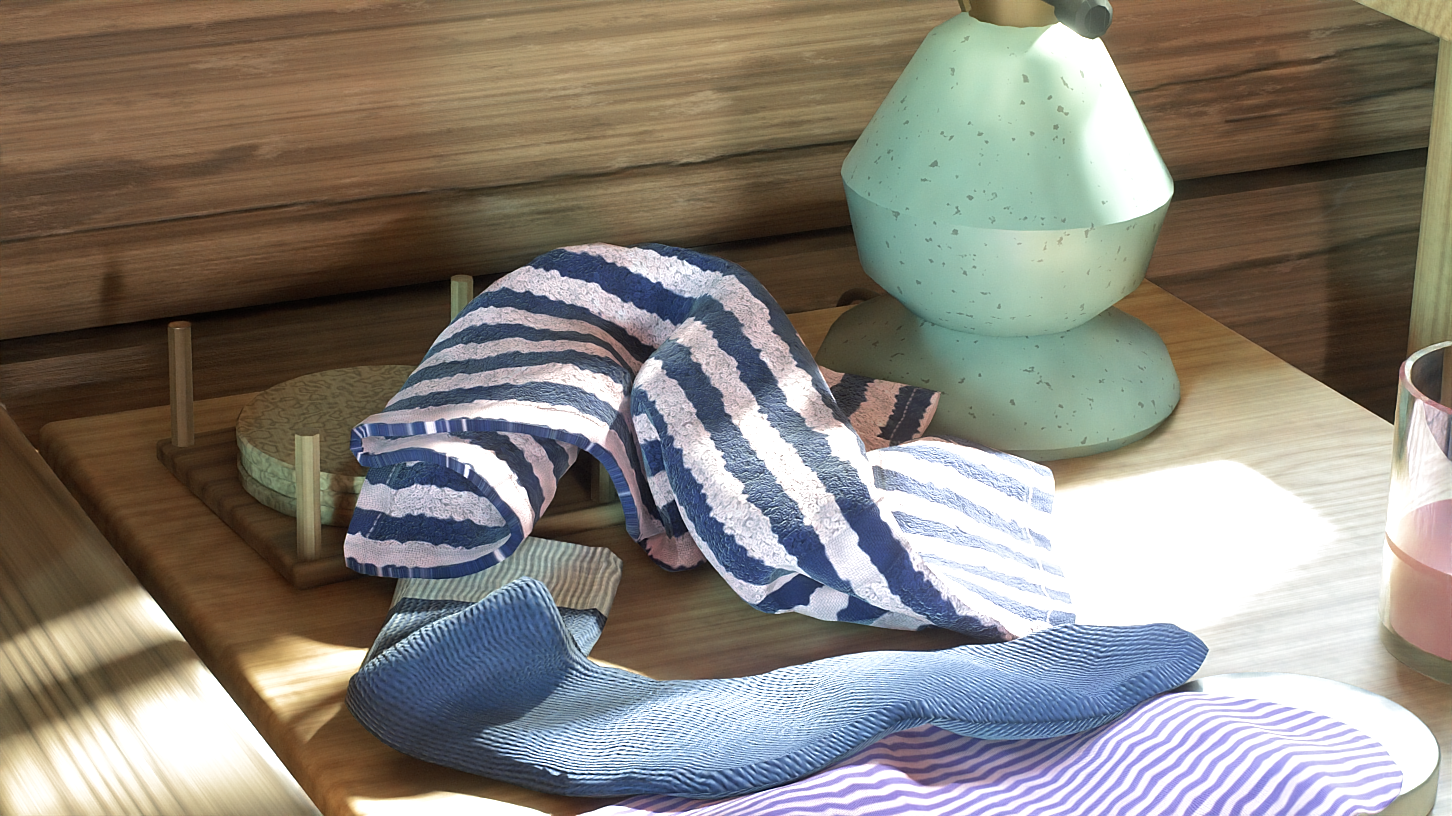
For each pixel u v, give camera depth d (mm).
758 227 1409
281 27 1272
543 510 1117
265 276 1314
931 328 1243
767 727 1006
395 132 1300
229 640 1076
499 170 1326
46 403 1289
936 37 1225
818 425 1115
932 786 994
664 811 969
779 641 1086
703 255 1193
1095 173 1205
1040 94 1202
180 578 1116
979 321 1224
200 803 908
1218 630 1102
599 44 1325
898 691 1003
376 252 1327
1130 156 1216
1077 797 990
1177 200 1490
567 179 1343
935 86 1213
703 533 1094
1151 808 976
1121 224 1207
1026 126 1200
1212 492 1202
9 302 1270
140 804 907
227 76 1265
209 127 1266
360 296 1359
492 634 1009
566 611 1082
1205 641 1094
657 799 976
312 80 1278
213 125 1267
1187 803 974
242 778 921
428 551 1103
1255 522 1179
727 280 1176
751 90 1360
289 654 1069
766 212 1401
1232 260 1496
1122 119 1219
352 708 1010
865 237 1235
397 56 1291
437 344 1173
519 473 1108
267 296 1327
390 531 1109
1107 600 1120
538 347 1154
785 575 1094
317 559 1113
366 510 1115
